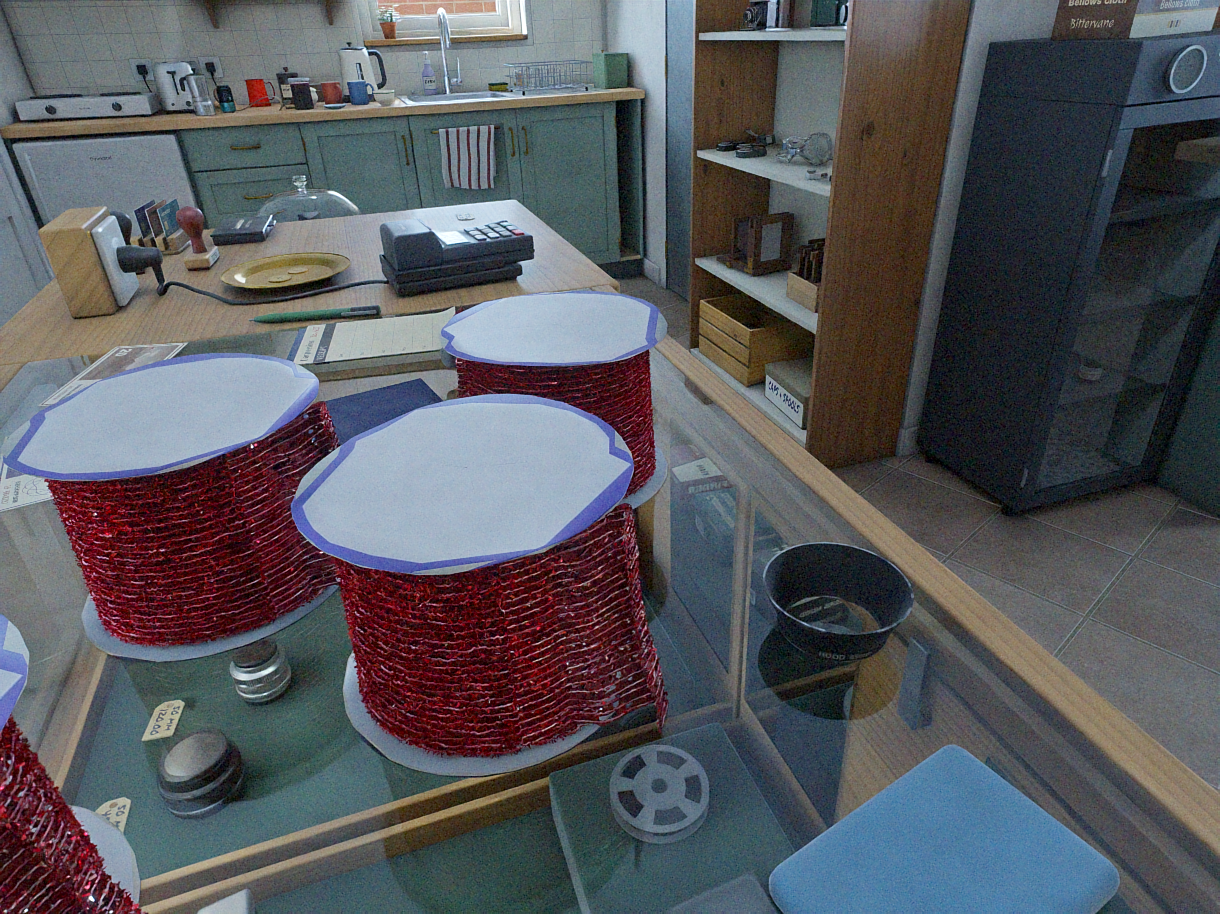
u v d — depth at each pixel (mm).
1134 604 1737
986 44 1843
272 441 385
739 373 2620
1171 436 2087
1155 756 311
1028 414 1895
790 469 517
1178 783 300
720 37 2300
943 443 2201
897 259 2034
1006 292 1889
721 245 2771
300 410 381
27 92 3354
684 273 3657
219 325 819
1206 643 1627
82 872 229
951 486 2187
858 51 1750
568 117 3614
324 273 965
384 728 327
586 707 325
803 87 2435
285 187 3379
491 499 302
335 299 885
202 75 3159
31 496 523
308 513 299
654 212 3867
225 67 3597
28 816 210
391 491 311
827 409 2184
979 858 262
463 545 277
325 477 325
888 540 441
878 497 2152
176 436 362
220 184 3298
